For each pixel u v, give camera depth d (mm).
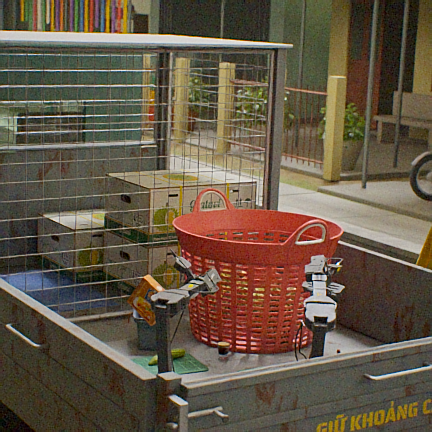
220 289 4142
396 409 3215
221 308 4170
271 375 2911
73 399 3231
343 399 3084
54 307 4710
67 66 5668
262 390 2914
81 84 5732
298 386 2983
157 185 4797
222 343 4133
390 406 3199
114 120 5882
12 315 3615
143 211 4776
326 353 4239
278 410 2959
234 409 2873
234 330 4175
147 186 4760
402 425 3235
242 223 4687
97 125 5831
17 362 3607
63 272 5218
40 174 5440
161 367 3328
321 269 3495
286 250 4042
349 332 4532
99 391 3069
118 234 5017
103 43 4284
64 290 5014
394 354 3155
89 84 5758
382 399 3167
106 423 3044
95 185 5624
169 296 3298
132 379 2866
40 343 3421
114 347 4211
